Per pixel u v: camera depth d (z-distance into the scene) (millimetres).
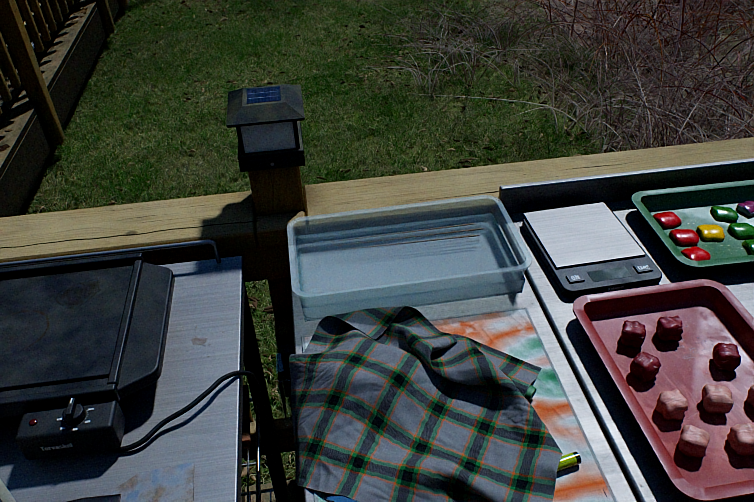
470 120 4116
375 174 3656
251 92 1116
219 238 1157
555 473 751
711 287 963
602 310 958
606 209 1137
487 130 3907
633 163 1287
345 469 768
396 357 866
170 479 795
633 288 966
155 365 865
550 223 1112
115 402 829
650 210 1158
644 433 772
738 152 1304
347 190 1251
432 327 959
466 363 859
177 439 850
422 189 1244
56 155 3898
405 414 825
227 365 945
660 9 5149
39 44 3841
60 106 4050
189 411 884
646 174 1162
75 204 3573
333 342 936
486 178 1266
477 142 3886
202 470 813
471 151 3813
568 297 1000
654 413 826
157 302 960
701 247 1075
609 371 846
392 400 825
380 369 843
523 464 774
